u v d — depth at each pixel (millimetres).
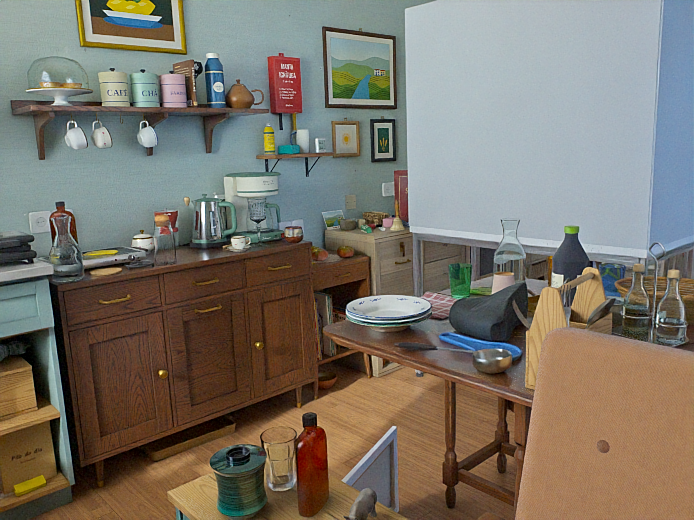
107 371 2161
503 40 2478
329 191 3352
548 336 974
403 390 3012
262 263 2555
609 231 2266
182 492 1378
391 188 3670
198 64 2585
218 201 2649
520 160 2505
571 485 916
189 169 2764
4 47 2209
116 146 2527
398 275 3203
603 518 877
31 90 2139
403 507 2043
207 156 2818
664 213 2229
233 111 2600
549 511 937
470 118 2660
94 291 2089
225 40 2812
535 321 1116
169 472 2323
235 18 2834
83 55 2397
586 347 922
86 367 2100
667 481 820
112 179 2531
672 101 2158
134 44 2521
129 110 2296
